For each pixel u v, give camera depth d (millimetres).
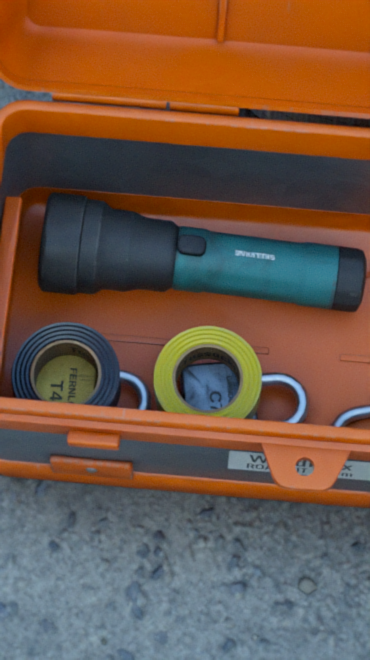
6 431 935
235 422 889
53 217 990
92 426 896
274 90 958
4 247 973
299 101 951
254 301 1032
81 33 986
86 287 1002
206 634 973
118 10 979
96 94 949
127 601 979
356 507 998
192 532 993
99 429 897
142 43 985
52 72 961
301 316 1029
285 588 982
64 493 1000
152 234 999
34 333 984
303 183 1004
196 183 1016
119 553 989
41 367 995
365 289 1035
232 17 977
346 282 1001
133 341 1023
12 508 997
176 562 987
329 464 890
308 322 1028
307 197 1020
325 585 983
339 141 951
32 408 891
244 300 1032
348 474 949
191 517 996
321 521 995
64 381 995
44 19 985
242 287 1005
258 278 1001
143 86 954
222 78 964
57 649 970
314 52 983
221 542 991
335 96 956
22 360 979
